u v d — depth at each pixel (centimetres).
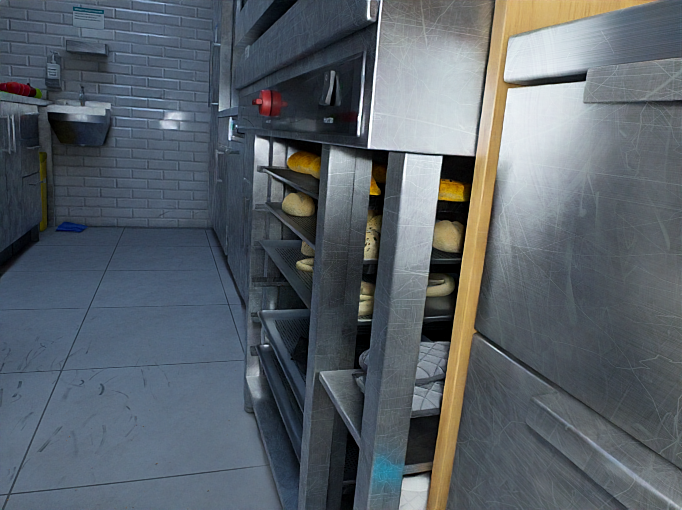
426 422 63.4
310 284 102.9
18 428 128.7
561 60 36.9
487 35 45.1
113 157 370.4
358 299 78.4
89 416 137.2
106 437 128.8
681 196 28.4
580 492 35.5
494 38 44.5
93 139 345.4
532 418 36.1
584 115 35.3
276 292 139.4
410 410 52.8
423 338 129.6
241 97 120.9
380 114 43.8
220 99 313.3
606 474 29.7
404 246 47.9
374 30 42.6
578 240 36.0
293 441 98.4
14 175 261.9
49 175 357.7
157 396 150.7
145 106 368.6
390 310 49.1
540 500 39.4
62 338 184.1
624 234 32.2
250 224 134.1
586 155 35.2
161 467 119.4
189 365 172.2
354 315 78.8
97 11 343.9
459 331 50.1
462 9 43.8
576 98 36.0
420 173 46.6
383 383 50.9
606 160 33.5
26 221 285.1
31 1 330.3
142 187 381.5
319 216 71.9
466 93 45.9
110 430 131.9
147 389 154.2
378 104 43.6
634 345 31.4
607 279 33.5
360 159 73.0
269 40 82.3
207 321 212.5
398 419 52.6
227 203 260.2
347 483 88.4
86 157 364.5
